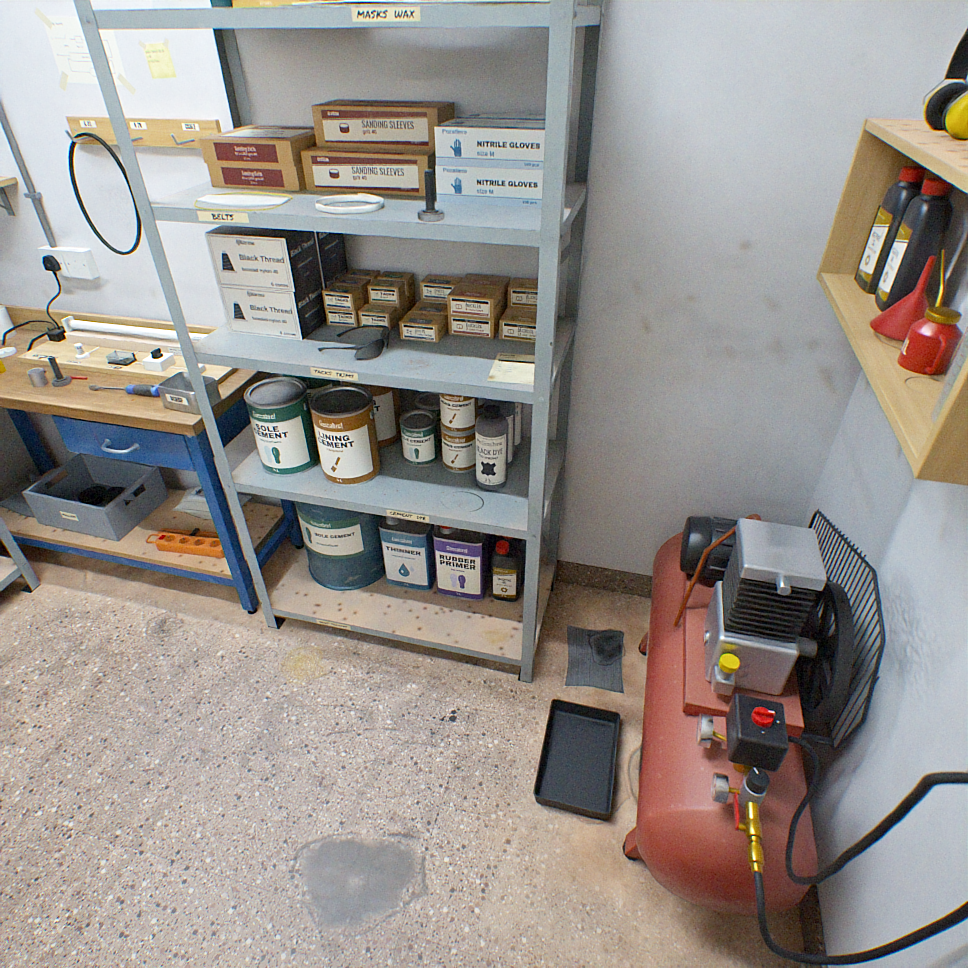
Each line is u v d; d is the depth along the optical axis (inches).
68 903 58.37
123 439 72.83
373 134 56.21
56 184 75.18
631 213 61.06
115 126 49.75
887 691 48.19
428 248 68.20
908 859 41.66
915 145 38.29
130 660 80.65
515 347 61.54
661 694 58.33
